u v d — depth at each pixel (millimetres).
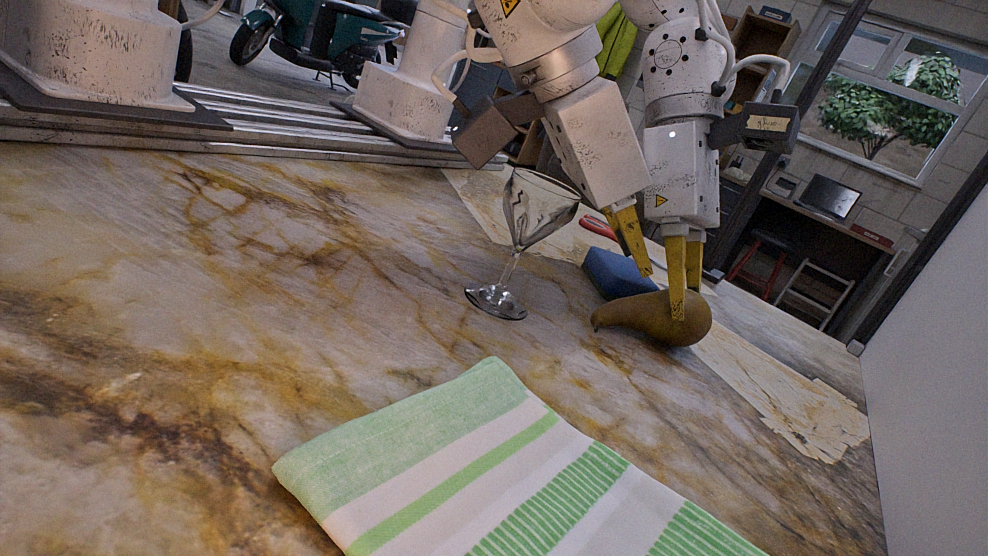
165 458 234
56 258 325
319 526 234
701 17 515
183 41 2652
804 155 4085
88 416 238
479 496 271
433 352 391
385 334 388
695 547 288
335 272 442
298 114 730
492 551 243
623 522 292
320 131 695
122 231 377
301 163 652
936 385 482
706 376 541
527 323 494
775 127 496
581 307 580
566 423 349
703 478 378
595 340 517
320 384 315
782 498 394
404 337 394
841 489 439
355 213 574
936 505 359
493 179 973
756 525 353
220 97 673
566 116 405
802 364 695
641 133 4738
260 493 237
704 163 538
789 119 490
